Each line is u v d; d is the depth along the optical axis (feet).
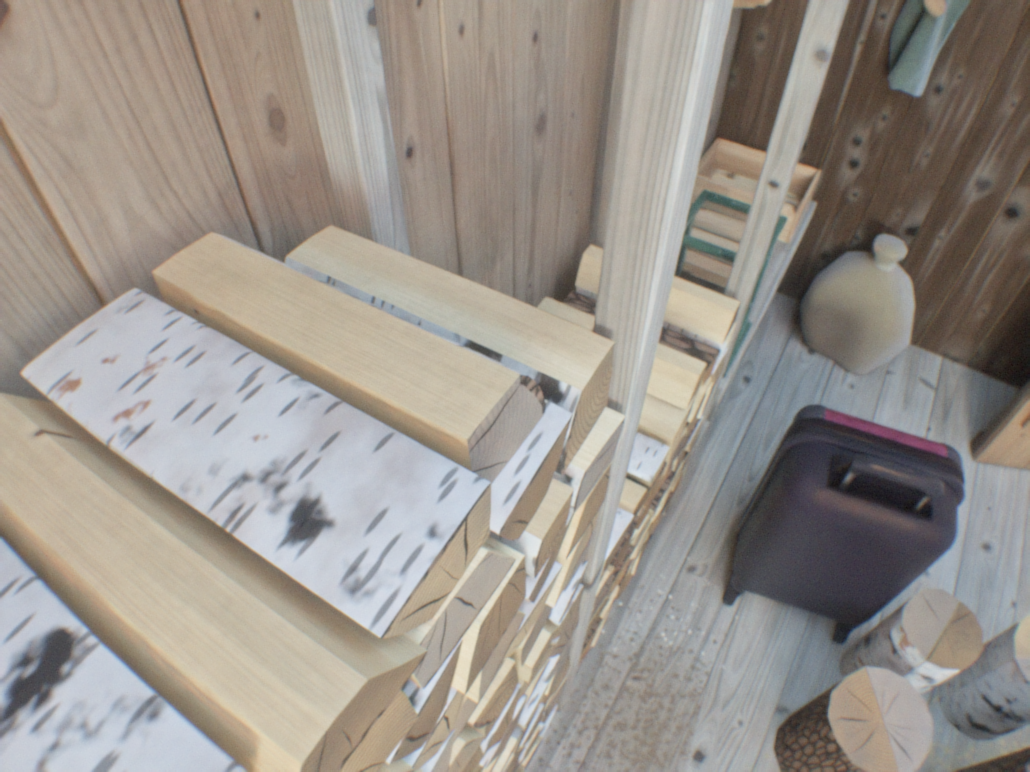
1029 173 5.082
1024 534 5.338
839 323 6.212
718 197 4.472
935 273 6.151
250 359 1.266
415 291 1.708
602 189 3.784
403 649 1.056
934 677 3.827
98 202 1.427
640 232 1.390
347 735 0.930
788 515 3.917
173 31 1.405
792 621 4.913
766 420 6.168
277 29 1.657
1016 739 4.253
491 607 1.430
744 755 4.301
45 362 1.261
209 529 1.130
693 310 3.717
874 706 3.585
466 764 2.001
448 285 1.723
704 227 5.666
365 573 0.981
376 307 1.372
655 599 5.052
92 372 1.241
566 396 1.515
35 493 1.065
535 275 3.907
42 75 1.199
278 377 1.235
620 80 3.259
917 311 6.524
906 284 5.896
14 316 1.360
